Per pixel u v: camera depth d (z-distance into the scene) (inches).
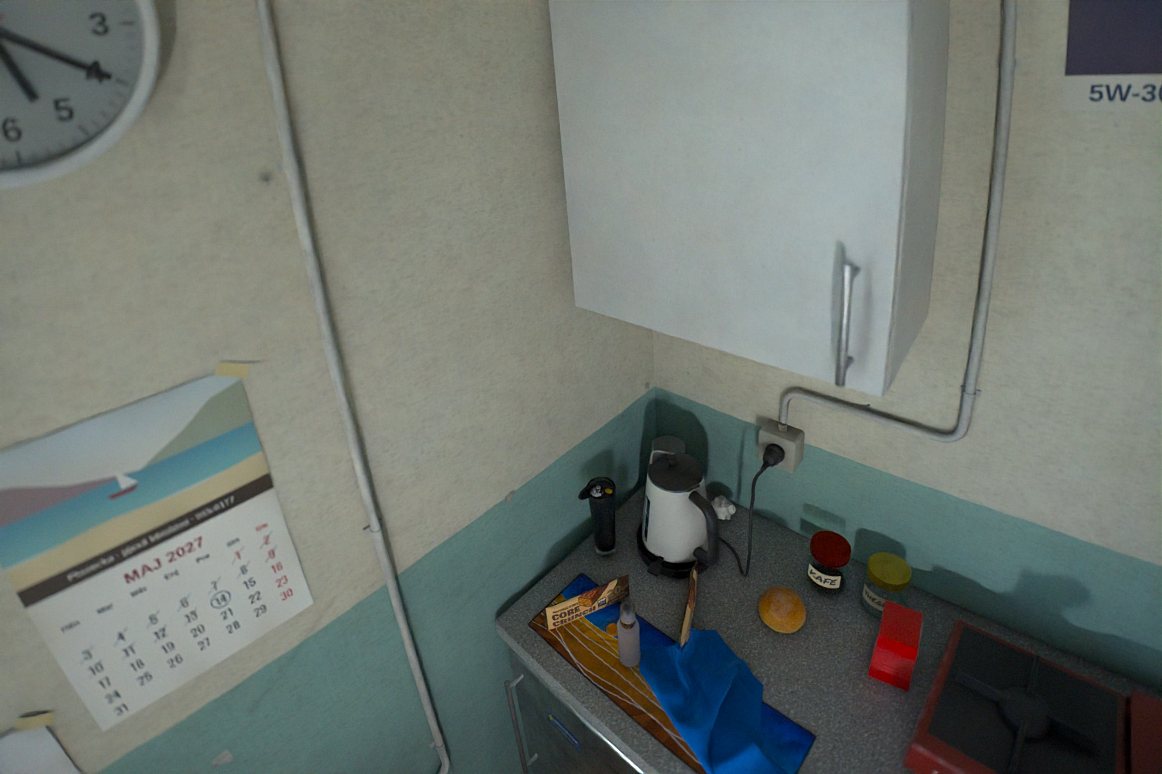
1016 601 32.06
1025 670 27.17
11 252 18.72
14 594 19.12
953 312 32.17
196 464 24.24
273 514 27.16
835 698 30.62
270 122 25.38
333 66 27.25
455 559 36.93
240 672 26.46
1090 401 27.34
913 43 21.88
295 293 27.17
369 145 29.21
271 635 27.64
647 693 32.81
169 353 23.20
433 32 31.20
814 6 23.73
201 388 24.18
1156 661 26.04
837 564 37.08
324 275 28.19
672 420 52.54
